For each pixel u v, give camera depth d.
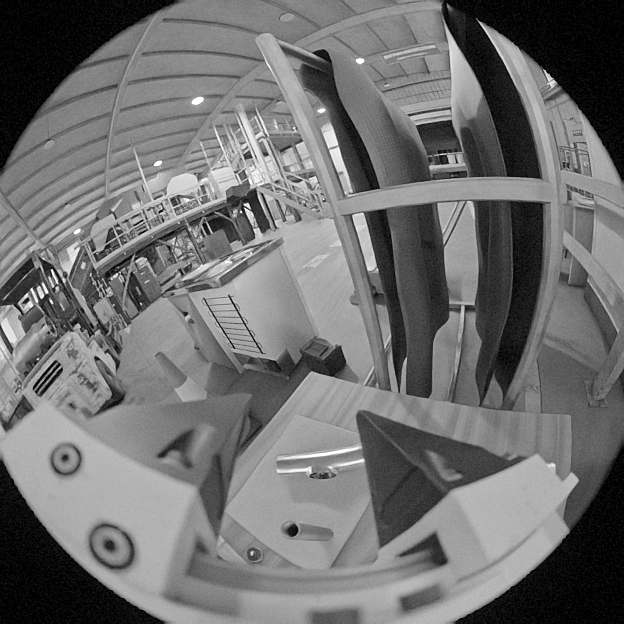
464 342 1.188
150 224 6.795
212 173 7.734
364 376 1.311
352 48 4.654
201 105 6.845
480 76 0.209
